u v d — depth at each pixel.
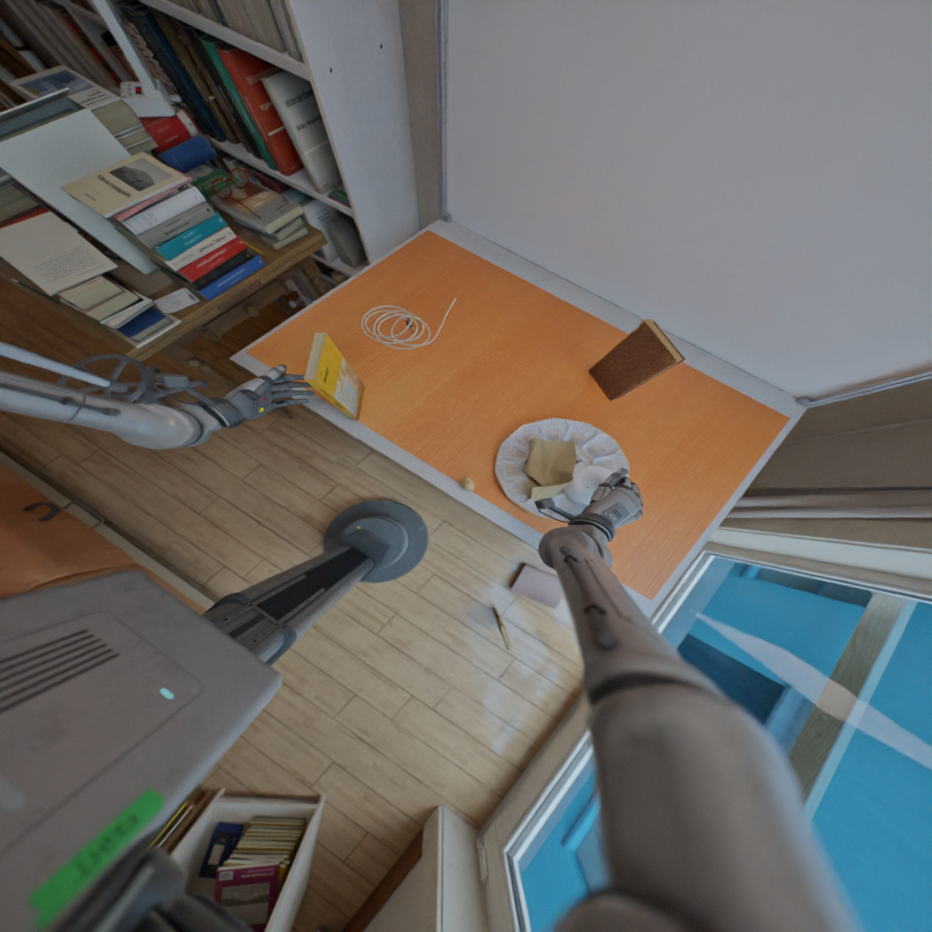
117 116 0.595
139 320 0.679
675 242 0.527
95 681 0.187
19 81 0.575
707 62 0.351
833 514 0.765
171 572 1.178
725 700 0.111
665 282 0.596
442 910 0.795
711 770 0.090
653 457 0.604
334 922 0.973
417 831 1.042
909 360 0.493
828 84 0.322
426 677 1.166
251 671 0.257
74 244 0.575
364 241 0.823
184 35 0.586
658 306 0.648
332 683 1.146
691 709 0.107
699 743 0.097
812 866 0.074
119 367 1.199
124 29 0.586
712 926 0.065
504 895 0.830
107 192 0.517
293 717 1.112
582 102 0.437
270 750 1.083
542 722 1.144
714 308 0.589
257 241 0.783
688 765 0.093
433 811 1.059
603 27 0.369
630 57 0.378
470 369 0.637
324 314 0.657
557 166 0.524
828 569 0.867
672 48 0.356
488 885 0.894
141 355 0.706
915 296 0.426
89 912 0.117
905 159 0.336
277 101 0.589
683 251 0.533
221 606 0.499
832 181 0.377
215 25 0.514
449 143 0.588
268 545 1.266
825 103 0.333
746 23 0.318
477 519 1.335
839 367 0.559
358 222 0.766
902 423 0.874
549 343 0.664
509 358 0.649
